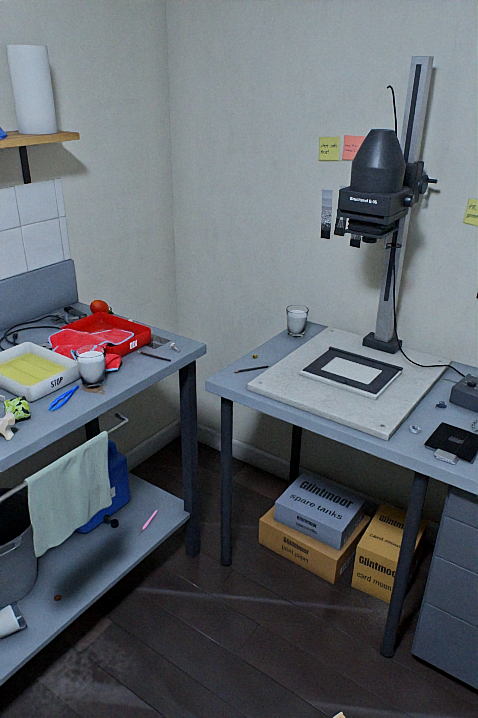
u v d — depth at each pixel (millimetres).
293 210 2134
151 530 2057
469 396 1692
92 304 1971
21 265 1923
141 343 1805
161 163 2332
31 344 1726
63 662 1842
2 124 1739
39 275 1972
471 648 1675
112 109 2058
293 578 2155
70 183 1999
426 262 1919
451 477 1454
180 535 2340
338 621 1993
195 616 2001
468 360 1960
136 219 2305
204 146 2256
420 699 1753
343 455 2427
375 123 1848
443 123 1733
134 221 2299
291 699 1748
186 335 2704
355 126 1888
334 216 2049
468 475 1438
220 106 2150
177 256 2552
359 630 1963
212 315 2562
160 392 2748
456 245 1843
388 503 2380
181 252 2530
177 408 2899
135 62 2084
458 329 1940
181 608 2030
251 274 2354
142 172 2261
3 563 1667
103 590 1827
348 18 1778
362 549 2028
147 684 1782
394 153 1511
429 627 1738
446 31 1640
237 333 2516
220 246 2393
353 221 1621
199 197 2362
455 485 1456
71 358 1637
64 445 2324
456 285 1890
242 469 2722
